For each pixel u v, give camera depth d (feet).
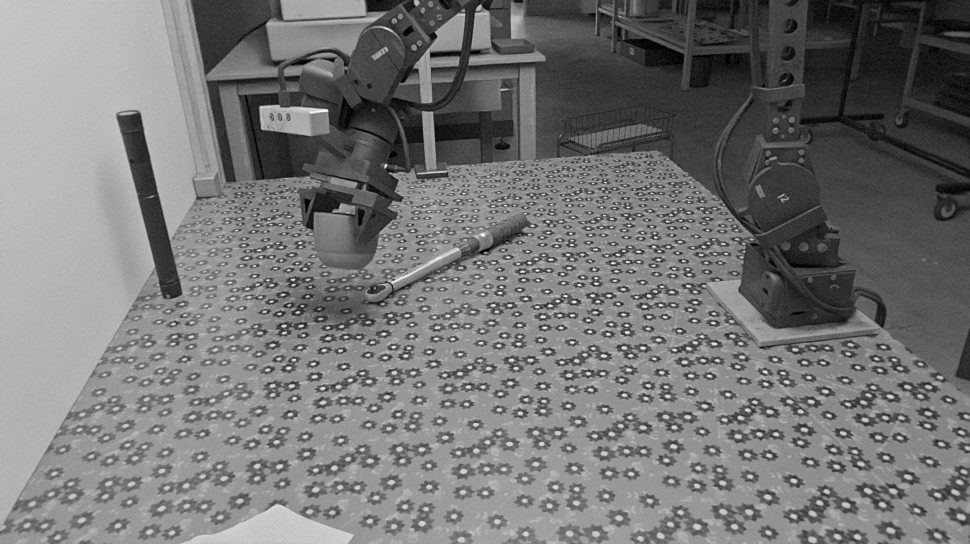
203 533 1.949
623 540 1.887
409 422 2.354
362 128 2.787
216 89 14.138
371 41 2.608
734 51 16.978
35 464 2.198
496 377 2.569
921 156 10.960
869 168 11.879
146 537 1.941
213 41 14.248
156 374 2.646
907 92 13.548
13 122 2.257
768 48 2.531
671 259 3.389
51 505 2.057
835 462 2.126
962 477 2.053
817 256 2.698
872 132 12.024
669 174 4.471
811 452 2.168
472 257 3.471
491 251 3.527
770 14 2.477
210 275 3.377
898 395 2.405
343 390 2.524
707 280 3.188
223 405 2.465
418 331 2.868
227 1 15.969
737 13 29.607
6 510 2.017
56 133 2.551
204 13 13.697
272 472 2.158
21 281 2.219
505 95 12.903
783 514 1.950
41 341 2.308
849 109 15.321
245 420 2.387
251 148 13.944
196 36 4.149
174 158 3.959
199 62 4.165
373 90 2.687
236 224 3.937
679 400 2.418
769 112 2.560
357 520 1.977
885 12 23.370
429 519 1.973
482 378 2.566
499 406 2.417
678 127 14.408
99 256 2.828
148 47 3.678
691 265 3.326
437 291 3.168
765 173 2.572
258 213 4.076
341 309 3.047
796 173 2.553
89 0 2.957
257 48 6.499
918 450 2.161
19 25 2.350
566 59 21.366
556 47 23.309
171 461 2.214
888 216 10.041
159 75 3.822
